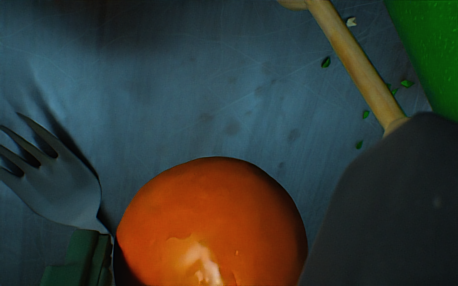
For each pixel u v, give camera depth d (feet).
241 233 0.747
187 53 0.988
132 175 1.080
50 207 1.065
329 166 1.163
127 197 1.101
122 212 1.115
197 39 0.979
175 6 0.945
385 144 0.303
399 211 0.274
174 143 1.066
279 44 1.014
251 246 0.747
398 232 0.272
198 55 0.993
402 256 0.269
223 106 1.050
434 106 0.816
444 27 0.789
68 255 0.755
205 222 0.747
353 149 1.155
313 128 1.112
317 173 1.165
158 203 0.771
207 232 0.744
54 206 1.066
